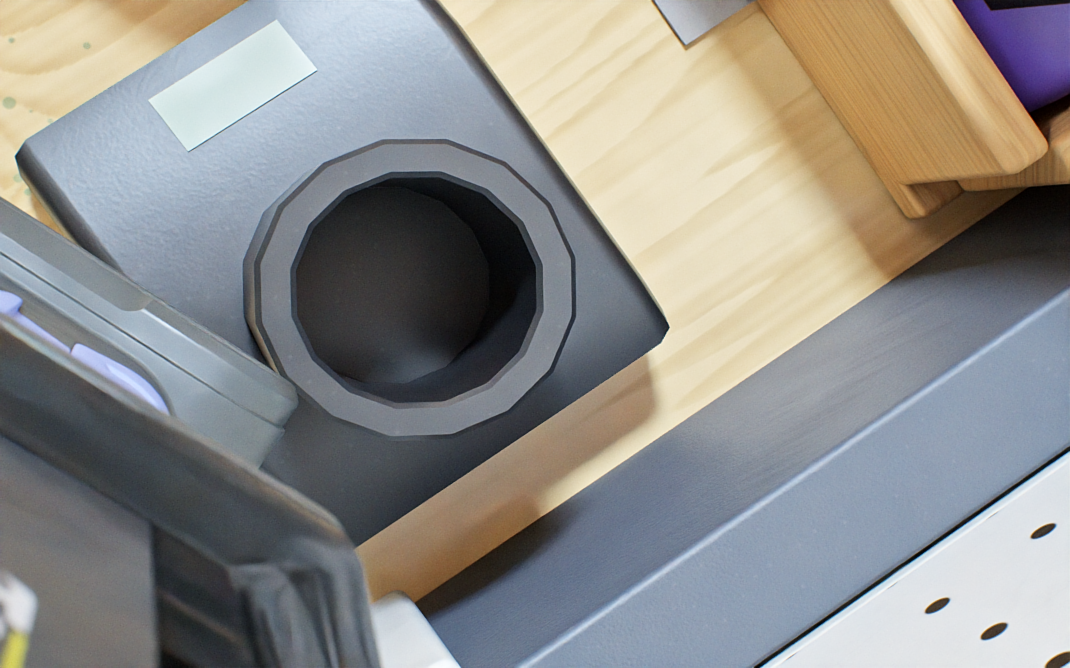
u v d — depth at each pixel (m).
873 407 0.391
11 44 0.447
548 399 0.441
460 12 0.464
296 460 0.429
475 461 0.439
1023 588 0.344
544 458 0.473
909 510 0.384
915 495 0.385
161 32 0.452
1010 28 0.425
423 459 0.435
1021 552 0.360
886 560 0.384
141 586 0.116
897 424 0.383
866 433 0.382
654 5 0.473
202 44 0.431
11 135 0.448
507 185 0.375
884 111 0.450
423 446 0.434
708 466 0.424
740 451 0.420
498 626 0.405
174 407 0.278
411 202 0.430
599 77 0.471
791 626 0.381
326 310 0.428
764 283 0.481
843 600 0.383
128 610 0.106
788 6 0.458
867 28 0.426
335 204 0.371
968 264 0.453
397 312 0.431
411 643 0.397
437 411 0.375
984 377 0.386
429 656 0.380
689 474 0.427
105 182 0.423
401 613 0.425
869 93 0.450
